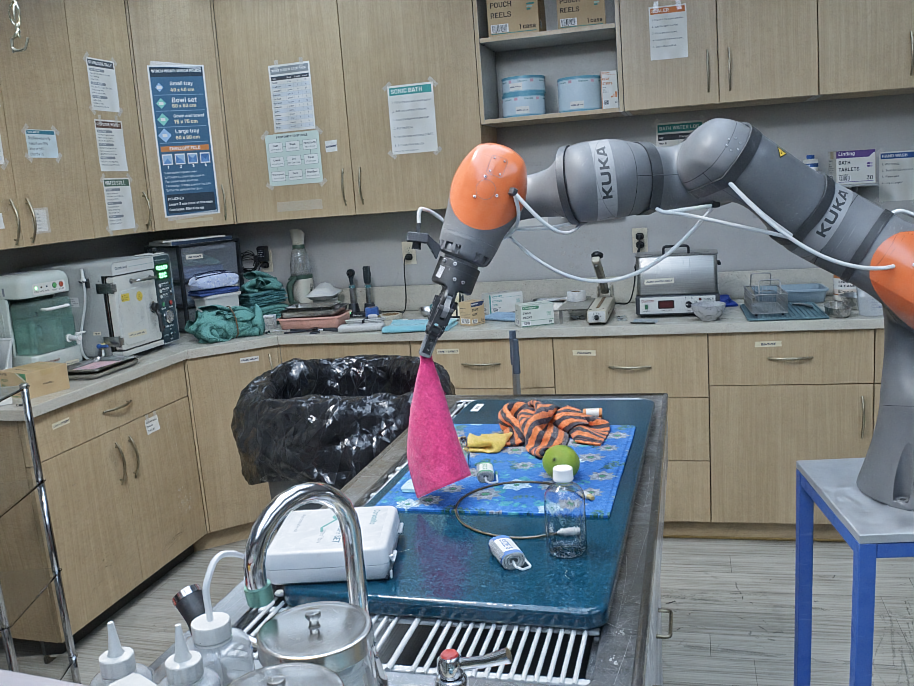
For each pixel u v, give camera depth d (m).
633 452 1.735
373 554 1.232
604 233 3.950
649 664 1.196
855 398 3.215
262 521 0.853
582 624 1.116
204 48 3.883
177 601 1.021
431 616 1.177
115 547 3.129
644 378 3.408
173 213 3.903
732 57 3.364
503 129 3.978
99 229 3.510
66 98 3.327
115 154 3.618
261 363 3.765
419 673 1.065
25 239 3.104
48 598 2.814
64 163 3.312
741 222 3.786
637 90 3.481
